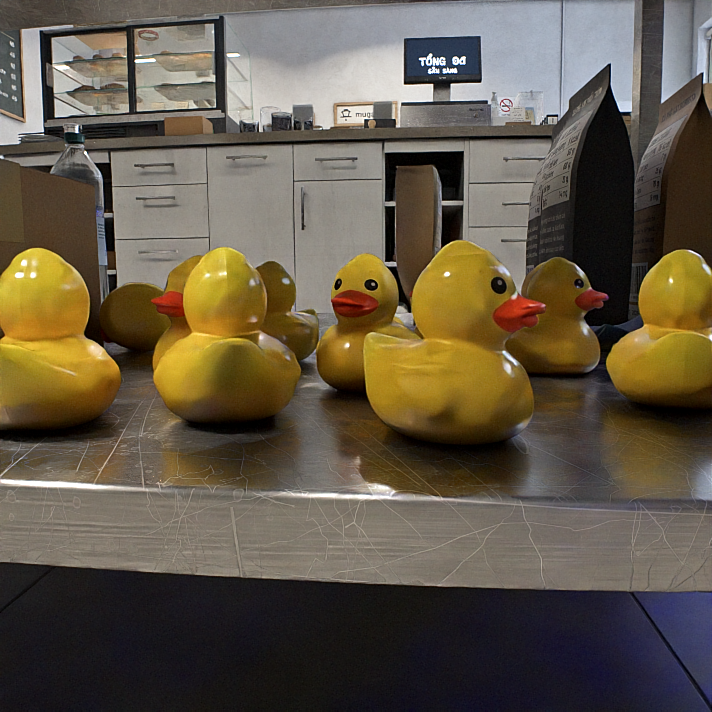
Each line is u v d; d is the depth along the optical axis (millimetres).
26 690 395
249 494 167
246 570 170
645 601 510
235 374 220
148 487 170
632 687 398
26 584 542
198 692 399
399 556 164
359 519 164
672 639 453
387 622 486
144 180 2252
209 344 231
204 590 537
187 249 2276
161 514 169
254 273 248
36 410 213
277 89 4920
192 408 226
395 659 436
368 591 536
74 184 473
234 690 401
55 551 175
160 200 2258
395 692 400
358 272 301
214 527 168
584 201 679
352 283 300
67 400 219
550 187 749
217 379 219
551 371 353
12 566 576
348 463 191
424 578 165
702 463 187
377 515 163
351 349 299
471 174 2136
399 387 202
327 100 4895
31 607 502
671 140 703
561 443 213
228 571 170
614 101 660
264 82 4921
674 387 247
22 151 2260
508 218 2146
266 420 251
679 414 256
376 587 543
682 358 241
